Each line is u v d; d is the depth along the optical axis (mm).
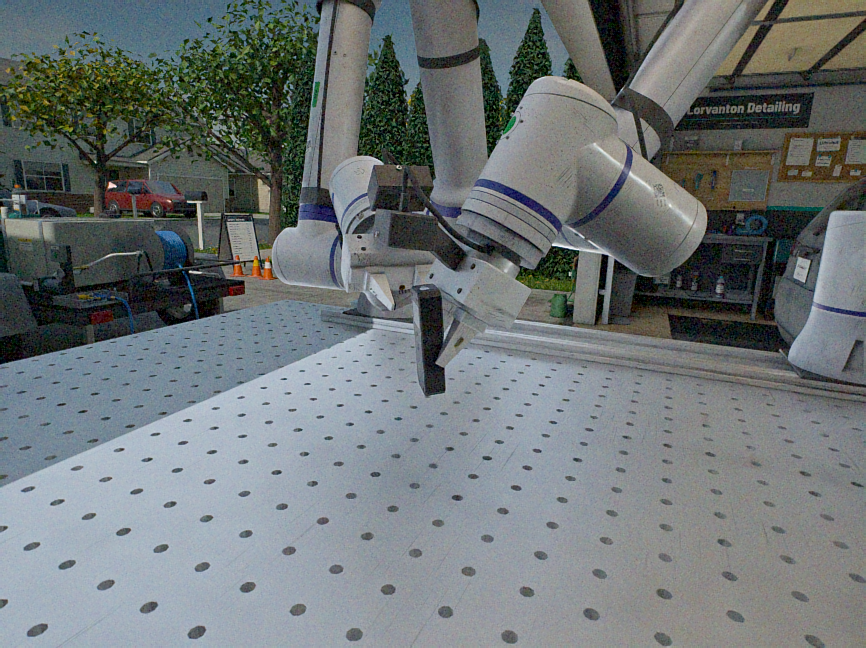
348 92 843
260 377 899
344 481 574
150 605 397
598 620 392
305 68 9549
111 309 2924
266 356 1019
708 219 6049
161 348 1050
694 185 6026
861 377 852
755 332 4976
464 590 418
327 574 431
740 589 429
